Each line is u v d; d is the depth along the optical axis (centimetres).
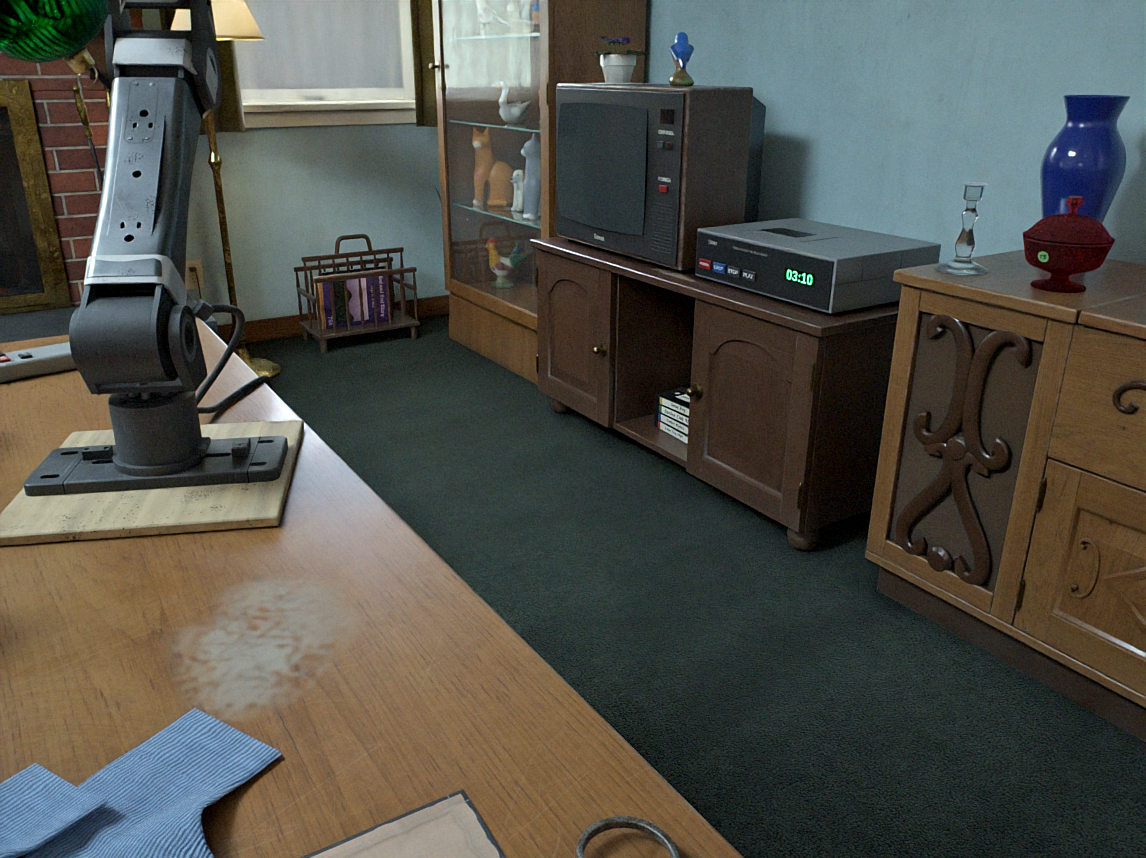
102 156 287.7
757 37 258.5
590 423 292.3
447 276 370.4
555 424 291.3
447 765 45.2
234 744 46.1
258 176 357.3
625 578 204.2
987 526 171.5
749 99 228.7
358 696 50.0
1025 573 165.1
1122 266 178.6
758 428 213.3
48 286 288.1
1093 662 157.3
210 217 352.6
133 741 46.7
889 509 189.0
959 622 183.0
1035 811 140.9
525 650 54.0
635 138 236.3
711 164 228.6
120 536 66.5
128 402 71.6
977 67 205.3
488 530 224.9
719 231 223.1
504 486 248.4
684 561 211.3
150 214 71.2
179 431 72.4
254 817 42.0
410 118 381.1
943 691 167.8
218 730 47.0
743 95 227.3
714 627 186.6
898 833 136.7
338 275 354.6
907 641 182.3
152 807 42.1
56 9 39.7
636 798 43.2
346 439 279.0
